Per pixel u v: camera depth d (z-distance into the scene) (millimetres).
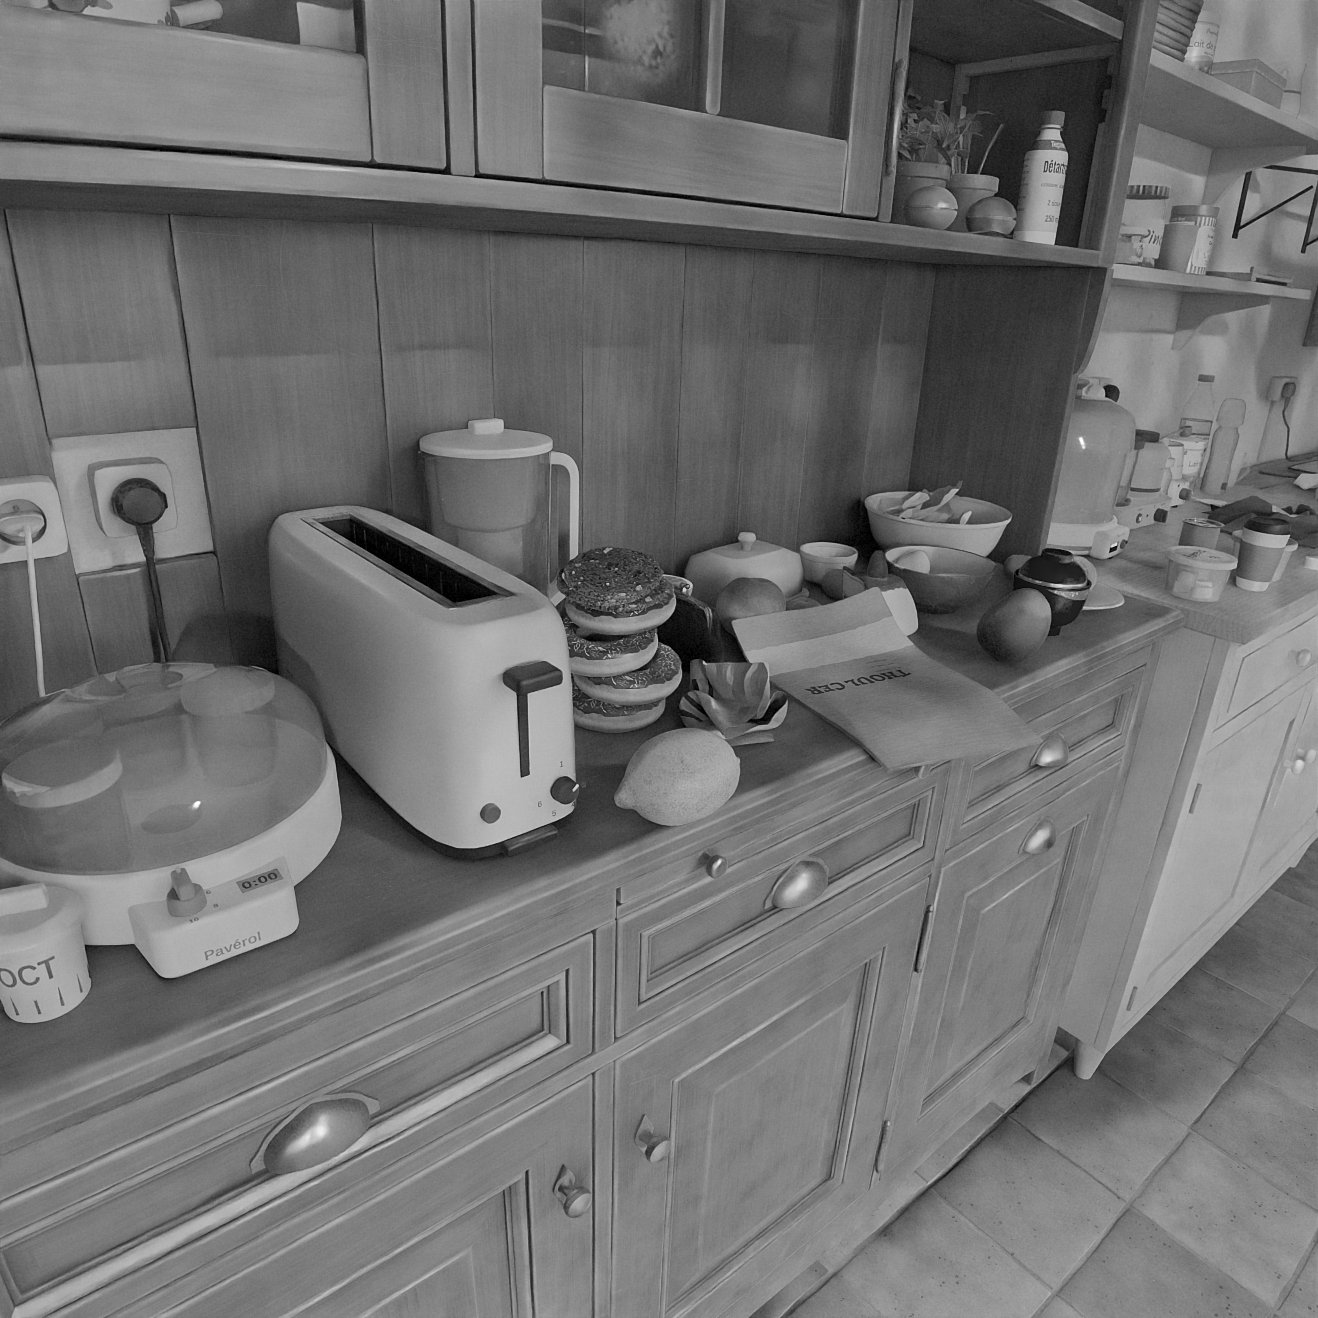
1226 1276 1274
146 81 502
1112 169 1154
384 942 579
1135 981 1516
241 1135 570
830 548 1365
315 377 884
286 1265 618
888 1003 1089
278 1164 582
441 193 630
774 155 801
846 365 1356
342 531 866
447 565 719
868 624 1087
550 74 929
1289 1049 1682
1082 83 1179
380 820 709
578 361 1065
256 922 555
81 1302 525
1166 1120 1530
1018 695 1007
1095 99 1171
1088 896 1434
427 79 599
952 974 1212
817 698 939
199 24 642
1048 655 1084
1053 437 1328
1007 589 1323
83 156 496
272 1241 603
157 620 851
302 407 886
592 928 705
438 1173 686
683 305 1135
